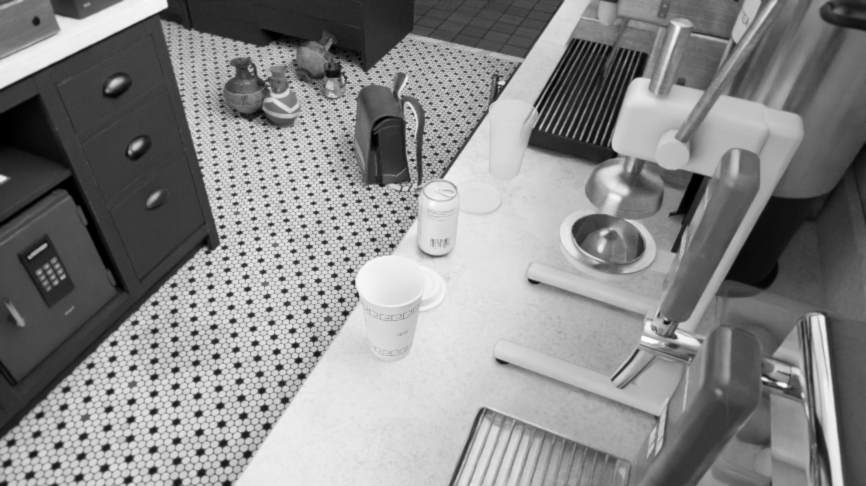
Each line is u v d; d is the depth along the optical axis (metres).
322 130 2.889
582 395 0.794
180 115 1.858
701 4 0.927
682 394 0.261
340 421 0.749
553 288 0.937
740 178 0.328
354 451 0.720
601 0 1.015
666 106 0.579
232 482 1.590
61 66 1.431
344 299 2.089
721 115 0.567
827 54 0.673
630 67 1.419
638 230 0.748
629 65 1.425
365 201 2.499
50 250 1.578
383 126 2.371
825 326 0.415
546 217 1.066
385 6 3.332
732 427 0.234
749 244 0.878
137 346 1.901
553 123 1.275
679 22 0.549
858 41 0.654
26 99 1.373
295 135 2.845
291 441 0.726
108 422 1.702
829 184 0.798
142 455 1.634
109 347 1.894
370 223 2.396
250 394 1.791
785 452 0.385
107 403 1.747
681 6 0.940
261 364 1.872
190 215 2.048
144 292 1.946
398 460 0.714
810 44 0.677
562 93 1.376
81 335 1.759
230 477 1.600
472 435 0.737
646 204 0.649
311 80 3.189
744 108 0.577
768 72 0.724
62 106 1.465
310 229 2.353
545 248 1.005
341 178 2.610
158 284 2.074
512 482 0.696
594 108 1.265
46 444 1.645
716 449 0.246
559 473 0.707
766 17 0.471
